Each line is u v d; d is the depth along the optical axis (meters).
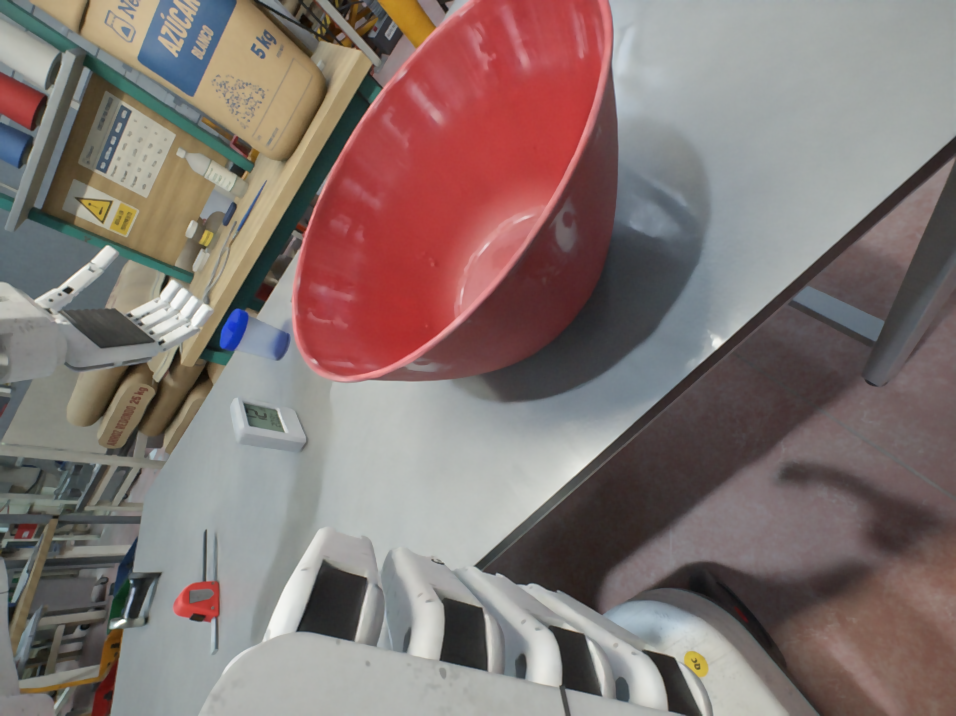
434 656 0.052
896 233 0.793
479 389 0.351
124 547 3.420
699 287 0.250
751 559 0.790
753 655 0.529
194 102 0.750
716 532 0.841
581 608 0.092
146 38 0.662
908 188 0.206
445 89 0.316
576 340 0.299
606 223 0.211
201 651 0.559
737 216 0.247
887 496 0.694
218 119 0.782
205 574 0.589
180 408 1.919
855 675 0.658
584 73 0.235
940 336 0.710
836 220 0.212
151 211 1.123
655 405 0.249
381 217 0.374
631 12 0.367
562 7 0.216
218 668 0.512
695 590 0.713
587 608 0.095
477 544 0.303
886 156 0.206
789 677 0.572
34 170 0.890
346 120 0.841
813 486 0.762
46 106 0.869
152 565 0.829
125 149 1.016
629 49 0.354
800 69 0.249
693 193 0.272
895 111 0.209
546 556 1.076
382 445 0.421
